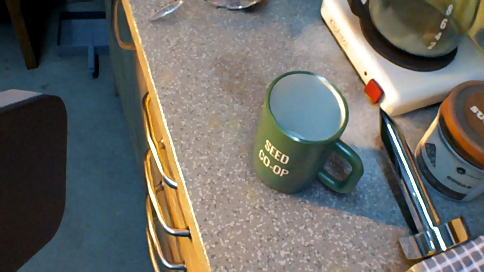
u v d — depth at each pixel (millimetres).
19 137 63
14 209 64
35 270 1304
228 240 466
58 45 1720
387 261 480
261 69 593
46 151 70
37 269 1307
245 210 487
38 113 67
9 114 60
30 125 65
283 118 524
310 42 632
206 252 457
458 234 434
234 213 483
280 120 526
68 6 1849
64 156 76
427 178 531
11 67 1654
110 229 1398
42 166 70
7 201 62
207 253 456
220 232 470
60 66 1689
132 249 1376
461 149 469
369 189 523
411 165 467
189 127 531
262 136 464
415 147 564
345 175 528
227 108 553
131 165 1521
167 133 525
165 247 1095
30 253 70
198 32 611
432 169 518
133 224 1417
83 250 1353
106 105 1630
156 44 589
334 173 527
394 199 521
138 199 1462
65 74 1673
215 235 467
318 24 654
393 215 510
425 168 529
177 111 540
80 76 1678
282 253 468
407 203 471
